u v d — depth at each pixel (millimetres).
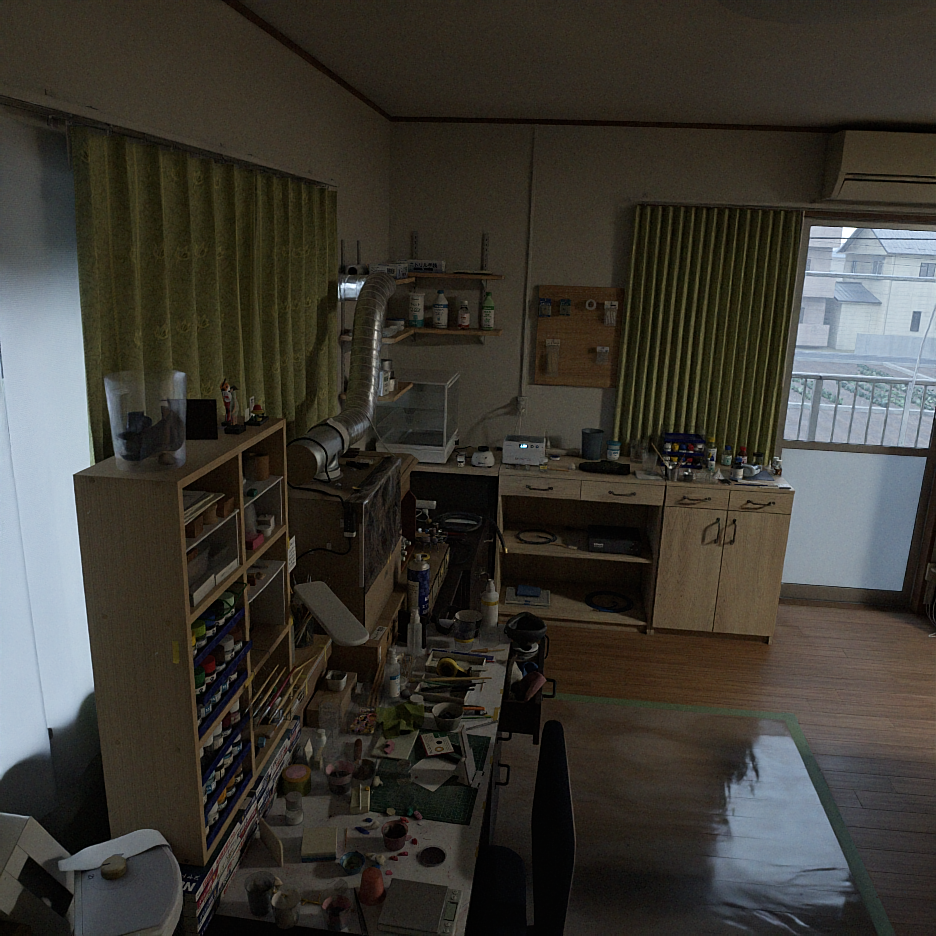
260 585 1502
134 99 1639
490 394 4183
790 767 2887
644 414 4092
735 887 2316
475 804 1602
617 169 3834
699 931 2158
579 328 4025
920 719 3213
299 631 1937
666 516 3699
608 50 2466
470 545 3276
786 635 3917
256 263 2210
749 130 3720
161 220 1589
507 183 3911
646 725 3125
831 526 4238
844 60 2439
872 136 3444
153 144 1679
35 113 1336
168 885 1085
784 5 1591
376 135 3659
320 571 1977
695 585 3765
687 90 3009
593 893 2282
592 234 3923
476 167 3909
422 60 2695
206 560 1283
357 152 3361
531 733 2072
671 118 3640
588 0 1980
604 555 3829
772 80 2769
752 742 3032
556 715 3174
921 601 4173
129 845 1154
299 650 1925
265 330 2259
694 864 2404
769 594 3733
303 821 1535
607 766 2864
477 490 4323
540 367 4097
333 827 1489
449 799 1611
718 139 3747
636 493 3689
